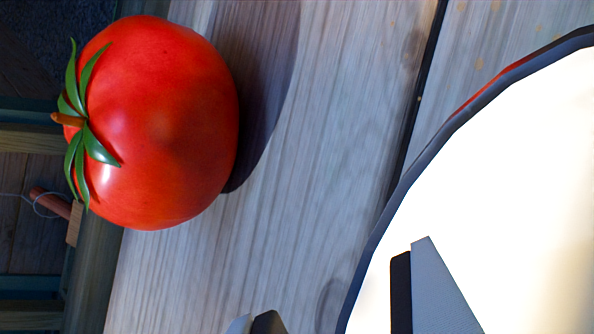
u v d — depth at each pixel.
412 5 0.251
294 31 0.297
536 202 0.113
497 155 0.104
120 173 0.297
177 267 0.351
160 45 0.298
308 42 0.290
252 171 0.312
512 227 0.115
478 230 0.113
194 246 0.341
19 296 2.720
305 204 0.286
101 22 2.635
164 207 0.305
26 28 3.167
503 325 0.123
